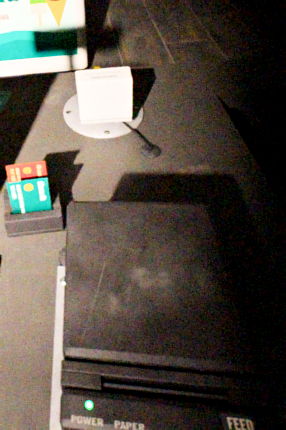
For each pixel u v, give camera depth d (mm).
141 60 2548
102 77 663
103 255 376
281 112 872
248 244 505
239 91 755
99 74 673
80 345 316
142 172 627
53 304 479
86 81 661
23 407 400
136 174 625
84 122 705
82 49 2330
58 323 458
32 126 758
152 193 591
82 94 673
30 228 554
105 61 2600
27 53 2367
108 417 277
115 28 2955
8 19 2257
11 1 2197
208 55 2484
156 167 631
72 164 662
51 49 2340
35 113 789
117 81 654
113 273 361
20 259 534
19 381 419
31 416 394
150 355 304
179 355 301
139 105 755
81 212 419
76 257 378
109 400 285
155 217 402
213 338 307
